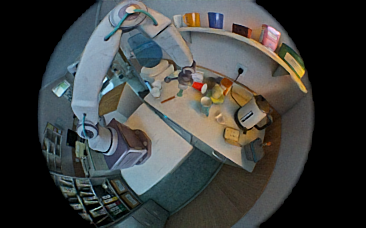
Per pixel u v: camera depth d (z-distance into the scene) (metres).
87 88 0.083
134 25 0.060
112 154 0.224
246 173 0.370
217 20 0.139
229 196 0.319
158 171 0.360
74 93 0.061
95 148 0.158
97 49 0.053
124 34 0.620
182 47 0.145
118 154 0.221
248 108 0.310
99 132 0.175
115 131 0.259
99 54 0.062
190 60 0.190
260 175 0.211
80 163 0.550
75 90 0.060
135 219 0.261
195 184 0.931
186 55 0.171
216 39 0.308
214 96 0.469
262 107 0.222
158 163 0.381
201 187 0.884
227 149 0.375
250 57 0.244
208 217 0.232
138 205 0.707
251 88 0.397
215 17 0.117
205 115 0.497
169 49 0.155
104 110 0.941
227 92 0.508
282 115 0.225
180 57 0.182
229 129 0.404
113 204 0.371
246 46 0.209
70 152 0.435
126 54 1.041
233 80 0.474
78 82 0.059
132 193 0.874
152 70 0.656
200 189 0.869
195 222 0.238
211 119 0.477
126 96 1.152
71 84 1.240
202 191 0.770
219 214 0.198
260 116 0.245
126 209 0.443
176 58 0.189
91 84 0.086
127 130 0.353
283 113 0.212
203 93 0.578
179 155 0.385
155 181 0.332
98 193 0.416
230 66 0.411
